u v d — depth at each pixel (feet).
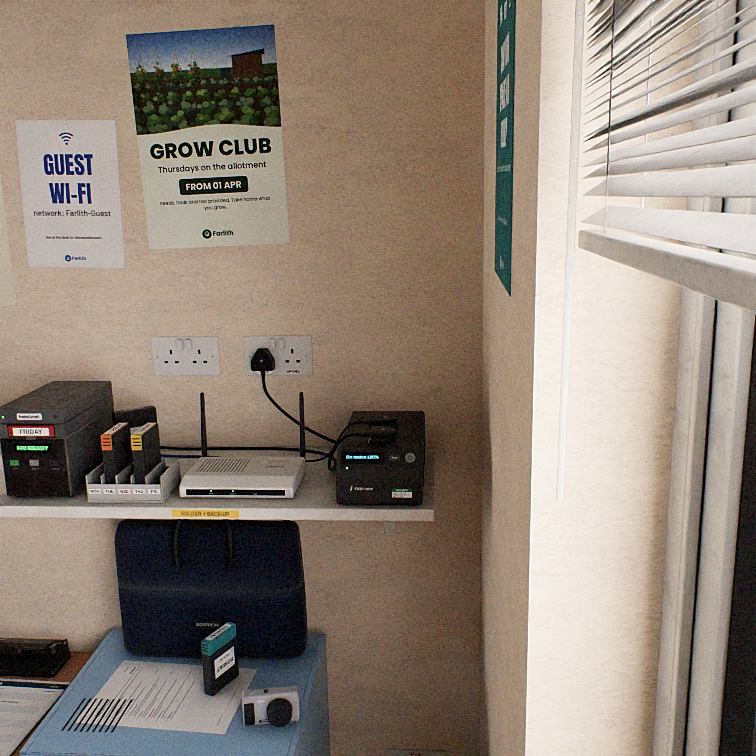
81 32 5.194
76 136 5.341
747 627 2.237
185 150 5.309
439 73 5.086
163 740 4.807
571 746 2.791
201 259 5.464
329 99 5.171
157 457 4.861
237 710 5.074
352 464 4.545
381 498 4.527
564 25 2.282
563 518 2.609
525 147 2.723
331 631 6.014
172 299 5.541
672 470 2.511
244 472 4.828
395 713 6.127
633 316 2.448
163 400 5.709
